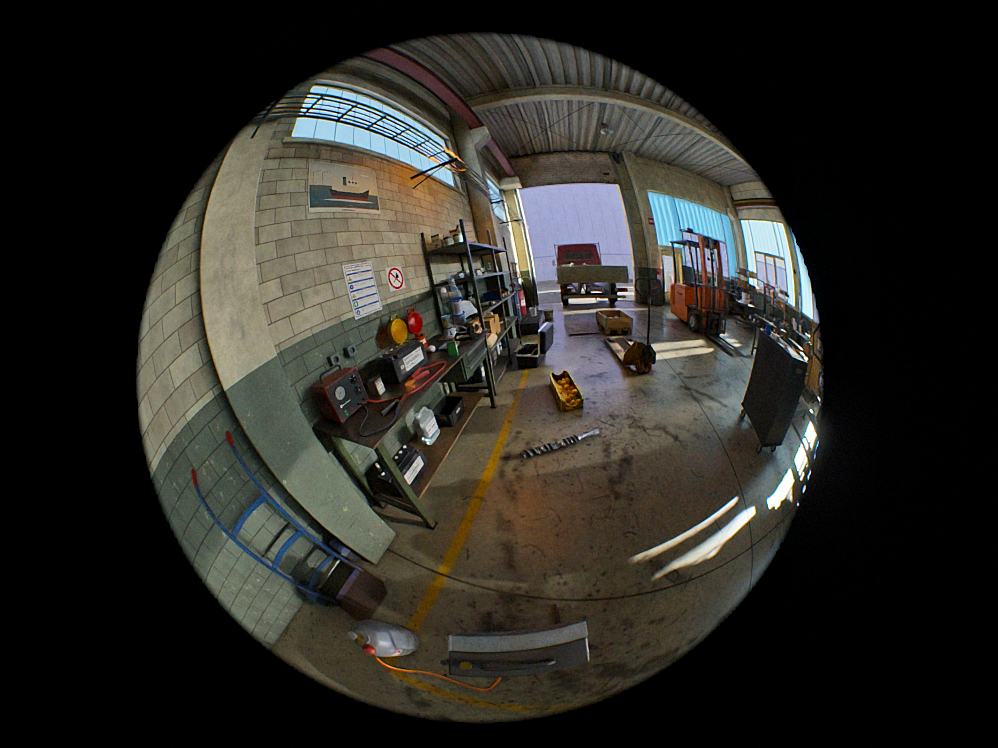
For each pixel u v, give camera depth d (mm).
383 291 1621
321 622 389
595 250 7327
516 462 1668
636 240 5130
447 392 2609
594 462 1462
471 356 1829
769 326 506
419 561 999
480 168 2738
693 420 1398
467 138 2378
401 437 1840
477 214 3255
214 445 402
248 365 488
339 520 815
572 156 4158
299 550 713
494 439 1968
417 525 1260
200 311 310
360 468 1379
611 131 2076
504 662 147
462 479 1608
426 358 1593
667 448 1293
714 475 831
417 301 2057
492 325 2797
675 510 825
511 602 702
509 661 149
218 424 452
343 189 997
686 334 3156
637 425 1646
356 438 873
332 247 1089
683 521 721
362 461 1407
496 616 631
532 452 1665
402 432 1857
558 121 2400
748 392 917
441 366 1455
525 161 4822
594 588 644
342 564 909
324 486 786
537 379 2803
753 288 1956
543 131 3033
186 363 254
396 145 1402
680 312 3681
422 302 2134
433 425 1785
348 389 1040
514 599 717
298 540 741
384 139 1206
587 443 1656
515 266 6219
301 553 716
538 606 646
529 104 1864
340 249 1157
